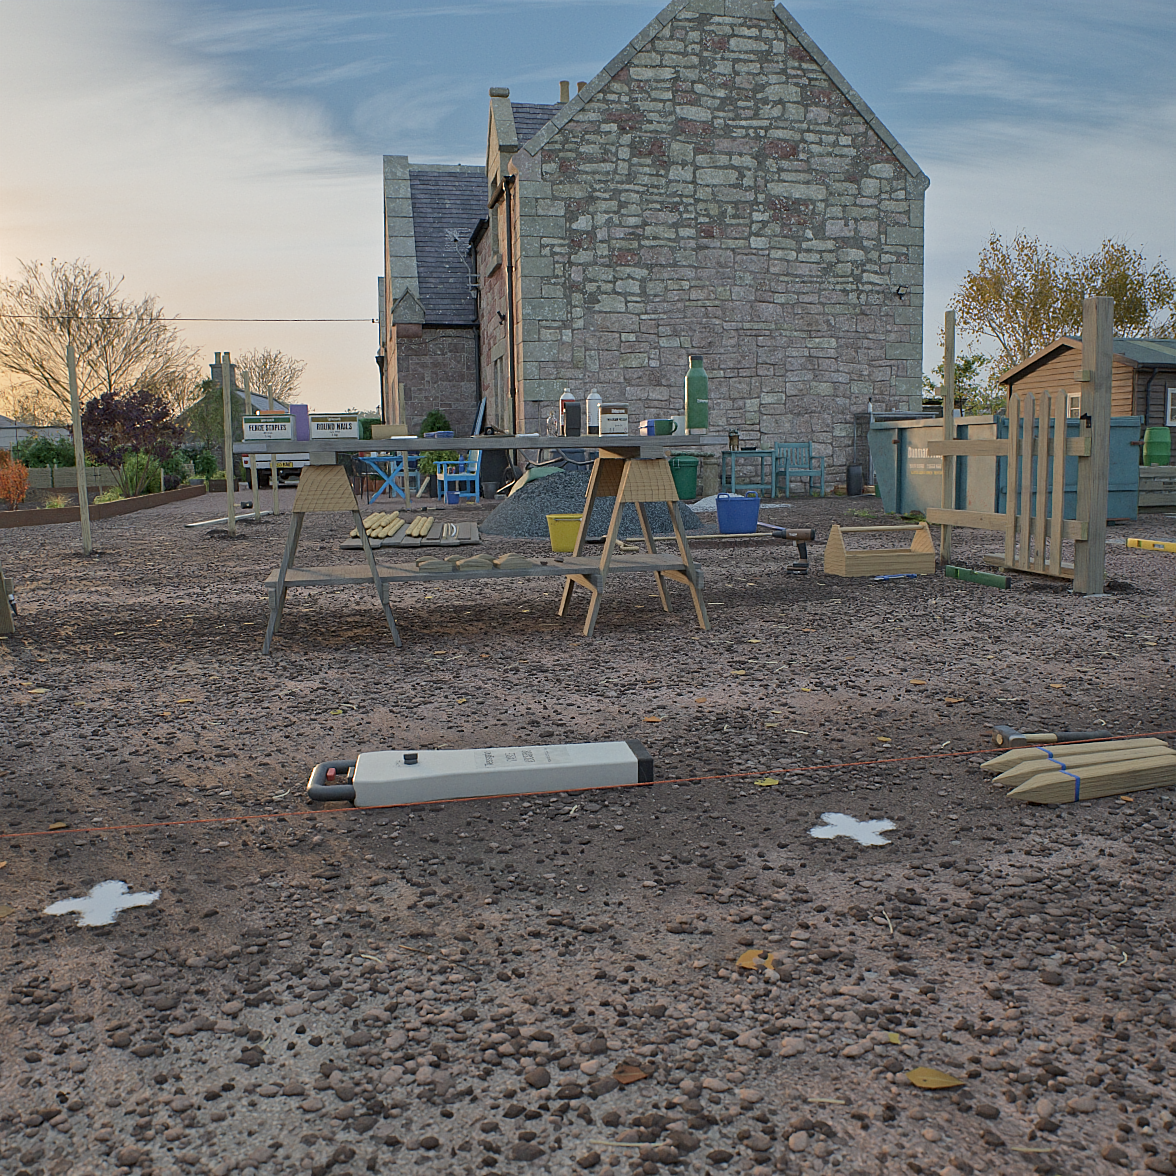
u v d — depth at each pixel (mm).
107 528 11257
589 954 1446
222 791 2182
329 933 1520
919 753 2379
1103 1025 1223
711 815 1987
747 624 4214
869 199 16709
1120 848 1774
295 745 2531
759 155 16208
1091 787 2025
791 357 16761
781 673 3271
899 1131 1037
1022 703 2803
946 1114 1067
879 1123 1057
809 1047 1203
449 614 4619
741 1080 1136
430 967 1404
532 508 9078
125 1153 1013
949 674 3207
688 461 15258
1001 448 5450
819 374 16896
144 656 3731
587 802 2088
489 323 19370
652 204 15932
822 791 2110
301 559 7235
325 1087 1130
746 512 8762
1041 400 5075
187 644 3965
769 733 2559
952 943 1447
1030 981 1338
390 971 1399
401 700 2970
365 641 3941
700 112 15909
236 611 4797
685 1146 1023
